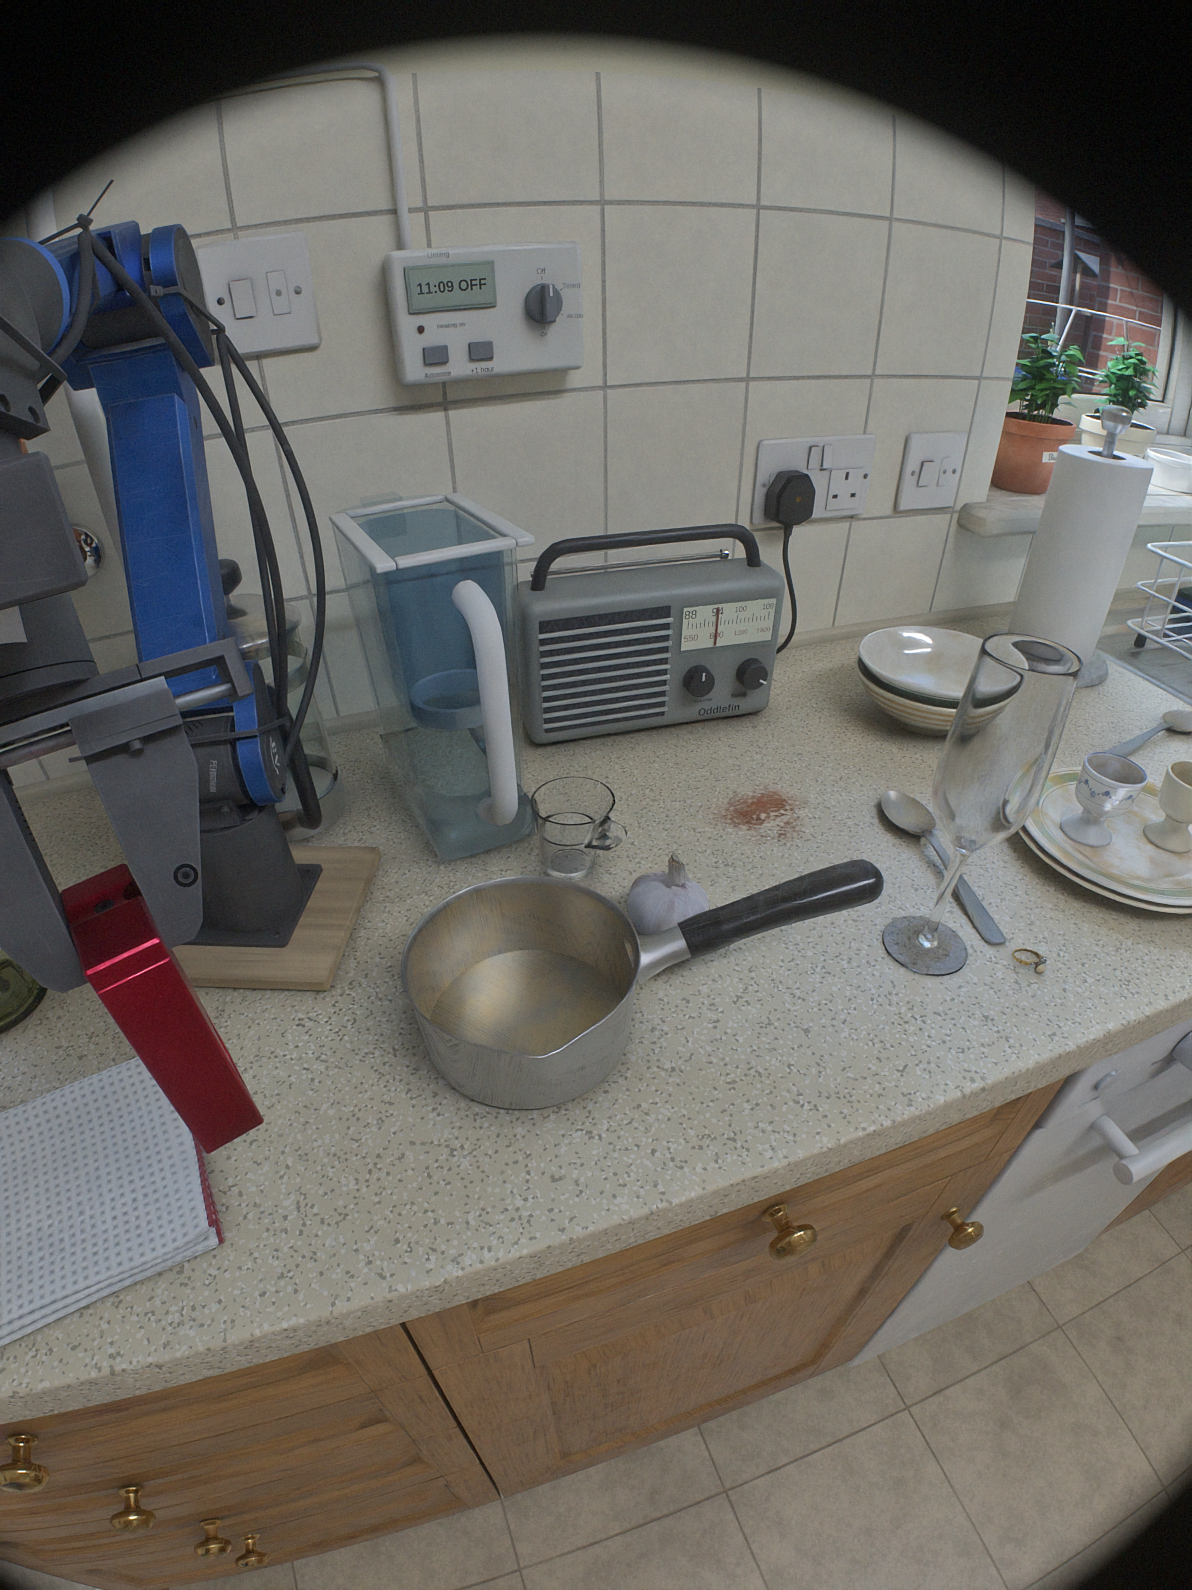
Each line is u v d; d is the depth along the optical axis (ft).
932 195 1.994
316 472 2.077
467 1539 3.122
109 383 1.337
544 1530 3.140
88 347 1.281
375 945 1.775
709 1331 2.101
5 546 0.520
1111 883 1.697
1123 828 1.903
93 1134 1.391
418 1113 1.425
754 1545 3.037
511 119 1.640
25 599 0.544
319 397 1.956
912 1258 2.323
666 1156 1.334
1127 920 1.707
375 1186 1.316
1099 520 2.286
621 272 1.965
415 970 1.493
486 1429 2.074
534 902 1.633
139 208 1.531
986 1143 1.828
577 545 2.104
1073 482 2.282
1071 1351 3.511
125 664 2.237
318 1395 1.535
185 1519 1.961
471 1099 1.443
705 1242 1.667
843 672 2.738
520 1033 1.541
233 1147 1.385
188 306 1.240
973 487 2.733
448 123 1.611
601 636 2.191
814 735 2.403
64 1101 1.430
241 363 1.434
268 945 1.724
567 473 2.293
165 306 1.212
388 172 1.655
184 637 1.467
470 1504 2.764
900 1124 1.370
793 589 2.688
